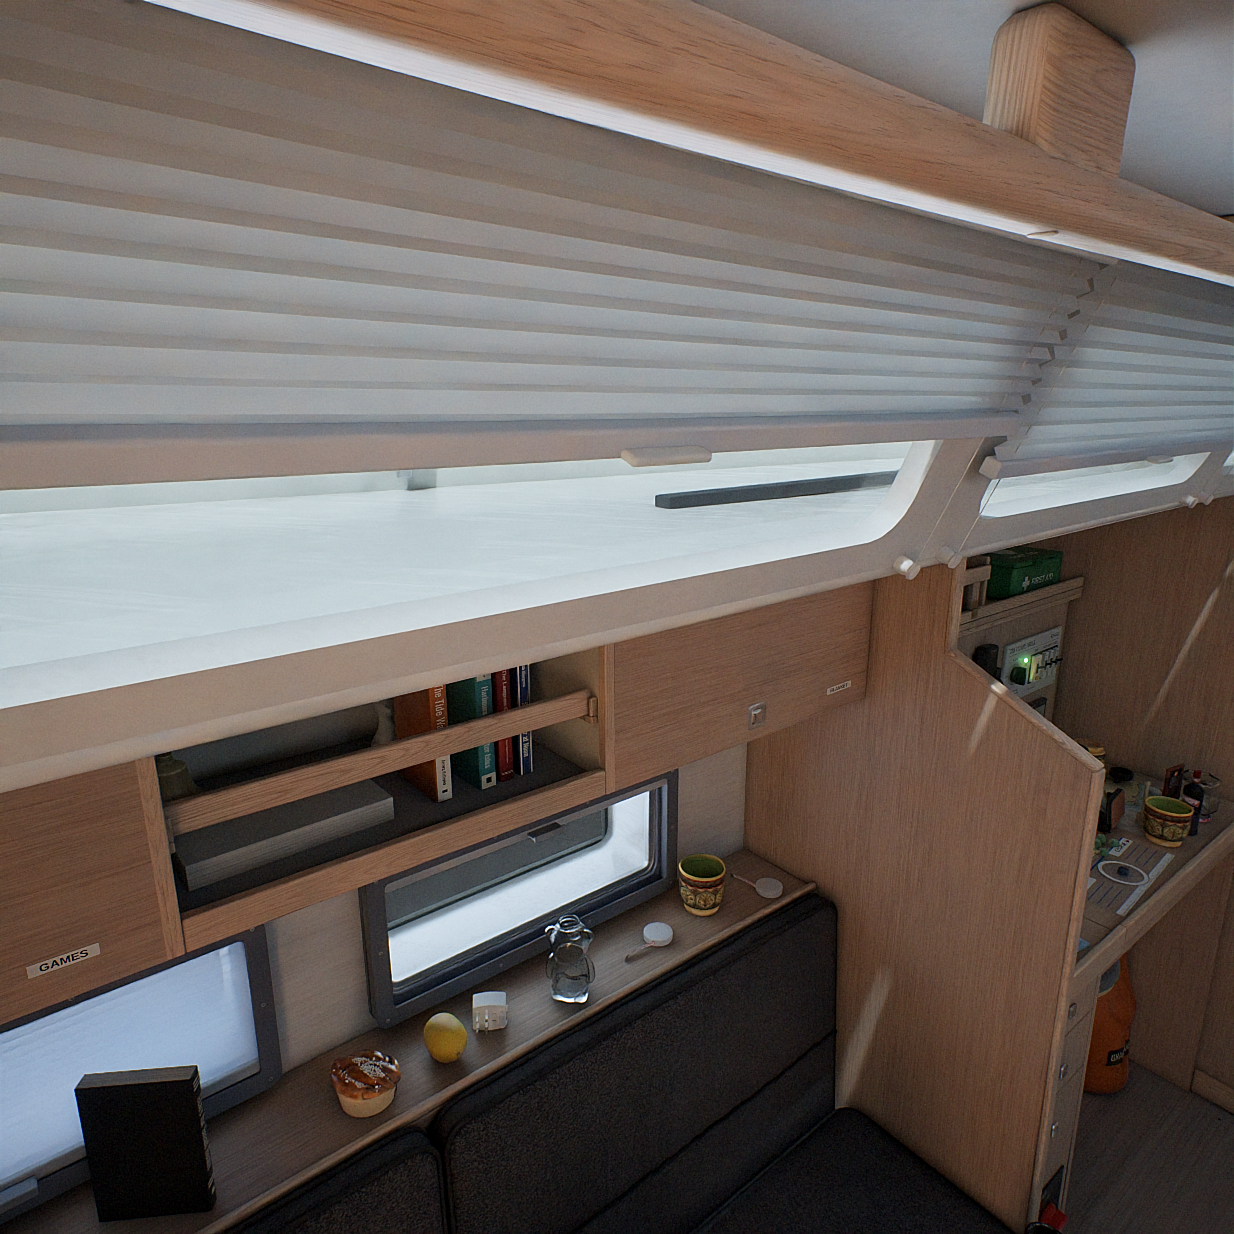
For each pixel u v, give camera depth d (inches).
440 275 14.67
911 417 27.88
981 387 29.82
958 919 55.52
